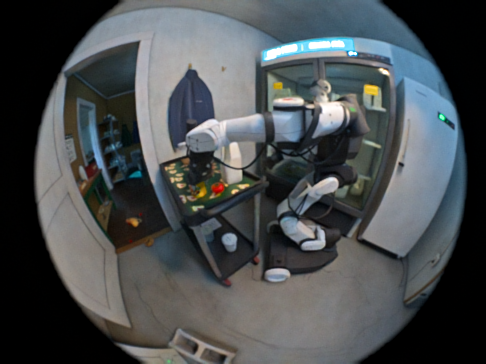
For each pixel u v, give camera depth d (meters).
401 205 0.606
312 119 0.264
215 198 0.575
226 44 0.982
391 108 0.491
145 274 0.751
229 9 0.625
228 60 1.098
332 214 1.216
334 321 0.407
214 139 0.319
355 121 0.326
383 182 0.884
